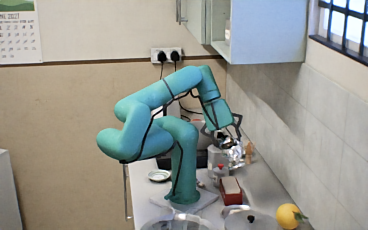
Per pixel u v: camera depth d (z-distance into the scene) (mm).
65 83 2920
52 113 2968
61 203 3167
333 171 1614
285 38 1785
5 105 2913
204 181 2162
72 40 2845
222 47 1976
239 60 1787
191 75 1784
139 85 2987
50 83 2908
